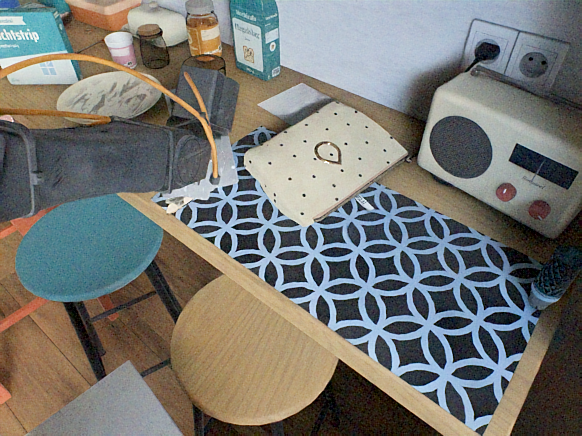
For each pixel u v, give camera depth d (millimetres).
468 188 658
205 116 444
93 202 1060
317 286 556
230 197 675
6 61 888
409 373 475
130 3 1114
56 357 1461
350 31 825
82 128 336
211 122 463
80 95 876
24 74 908
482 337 505
